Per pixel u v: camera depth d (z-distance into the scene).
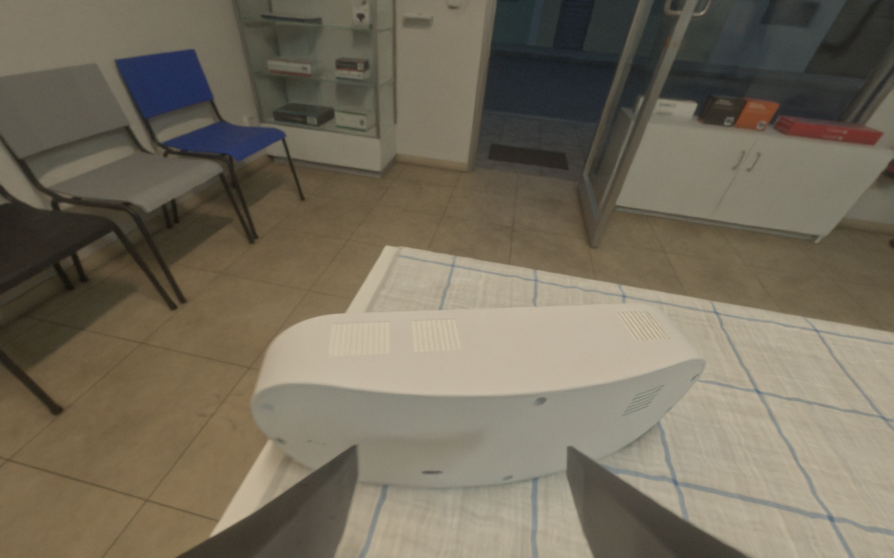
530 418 0.134
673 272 1.992
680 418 0.204
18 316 1.443
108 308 1.509
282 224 2.111
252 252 1.879
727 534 0.160
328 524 0.092
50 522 0.924
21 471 1.011
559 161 3.233
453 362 0.131
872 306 1.870
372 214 2.273
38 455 1.046
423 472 0.157
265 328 1.480
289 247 1.936
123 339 1.389
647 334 0.150
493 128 3.913
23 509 0.942
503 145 3.476
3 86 1.252
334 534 0.095
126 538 0.909
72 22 1.449
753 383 0.227
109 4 1.564
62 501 0.962
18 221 1.202
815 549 0.158
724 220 2.386
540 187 2.771
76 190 1.384
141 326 1.445
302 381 0.123
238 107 2.399
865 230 2.560
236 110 2.387
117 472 1.025
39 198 1.447
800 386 0.227
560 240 2.178
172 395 1.221
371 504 0.160
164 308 1.530
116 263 1.738
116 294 1.576
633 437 0.181
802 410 0.214
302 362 0.129
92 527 0.922
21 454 1.045
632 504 0.080
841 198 2.170
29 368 1.265
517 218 2.359
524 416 0.133
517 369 0.131
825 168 2.095
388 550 0.147
